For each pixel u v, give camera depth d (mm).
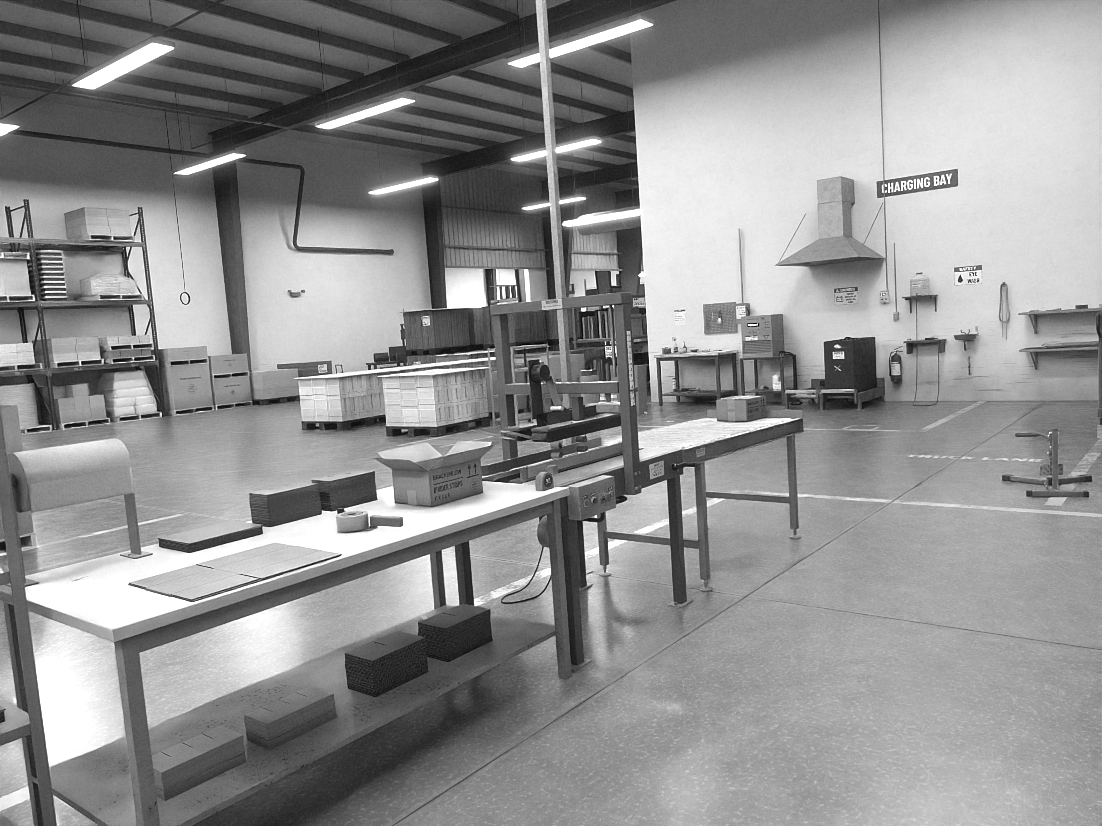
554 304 3961
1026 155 11301
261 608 2380
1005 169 11471
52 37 15303
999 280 11676
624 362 3774
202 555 2705
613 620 4127
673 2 14141
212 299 22476
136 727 2101
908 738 2809
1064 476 6658
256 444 12907
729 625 3951
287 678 3166
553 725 3077
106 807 2342
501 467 3868
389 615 4438
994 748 2709
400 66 17894
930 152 12014
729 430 4985
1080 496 5946
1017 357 11654
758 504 6429
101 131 20239
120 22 14761
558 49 12655
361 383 14453
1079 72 10834
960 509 5839
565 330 4793
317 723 2745
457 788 2695
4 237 17630
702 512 4425
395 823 2524
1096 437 8329
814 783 2581
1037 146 11212
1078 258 11082
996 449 8055
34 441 16064
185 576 2435
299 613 4576
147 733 2123
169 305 21567
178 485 9380
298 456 11144
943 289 12126
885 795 2491
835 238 12377
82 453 2579
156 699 3561
